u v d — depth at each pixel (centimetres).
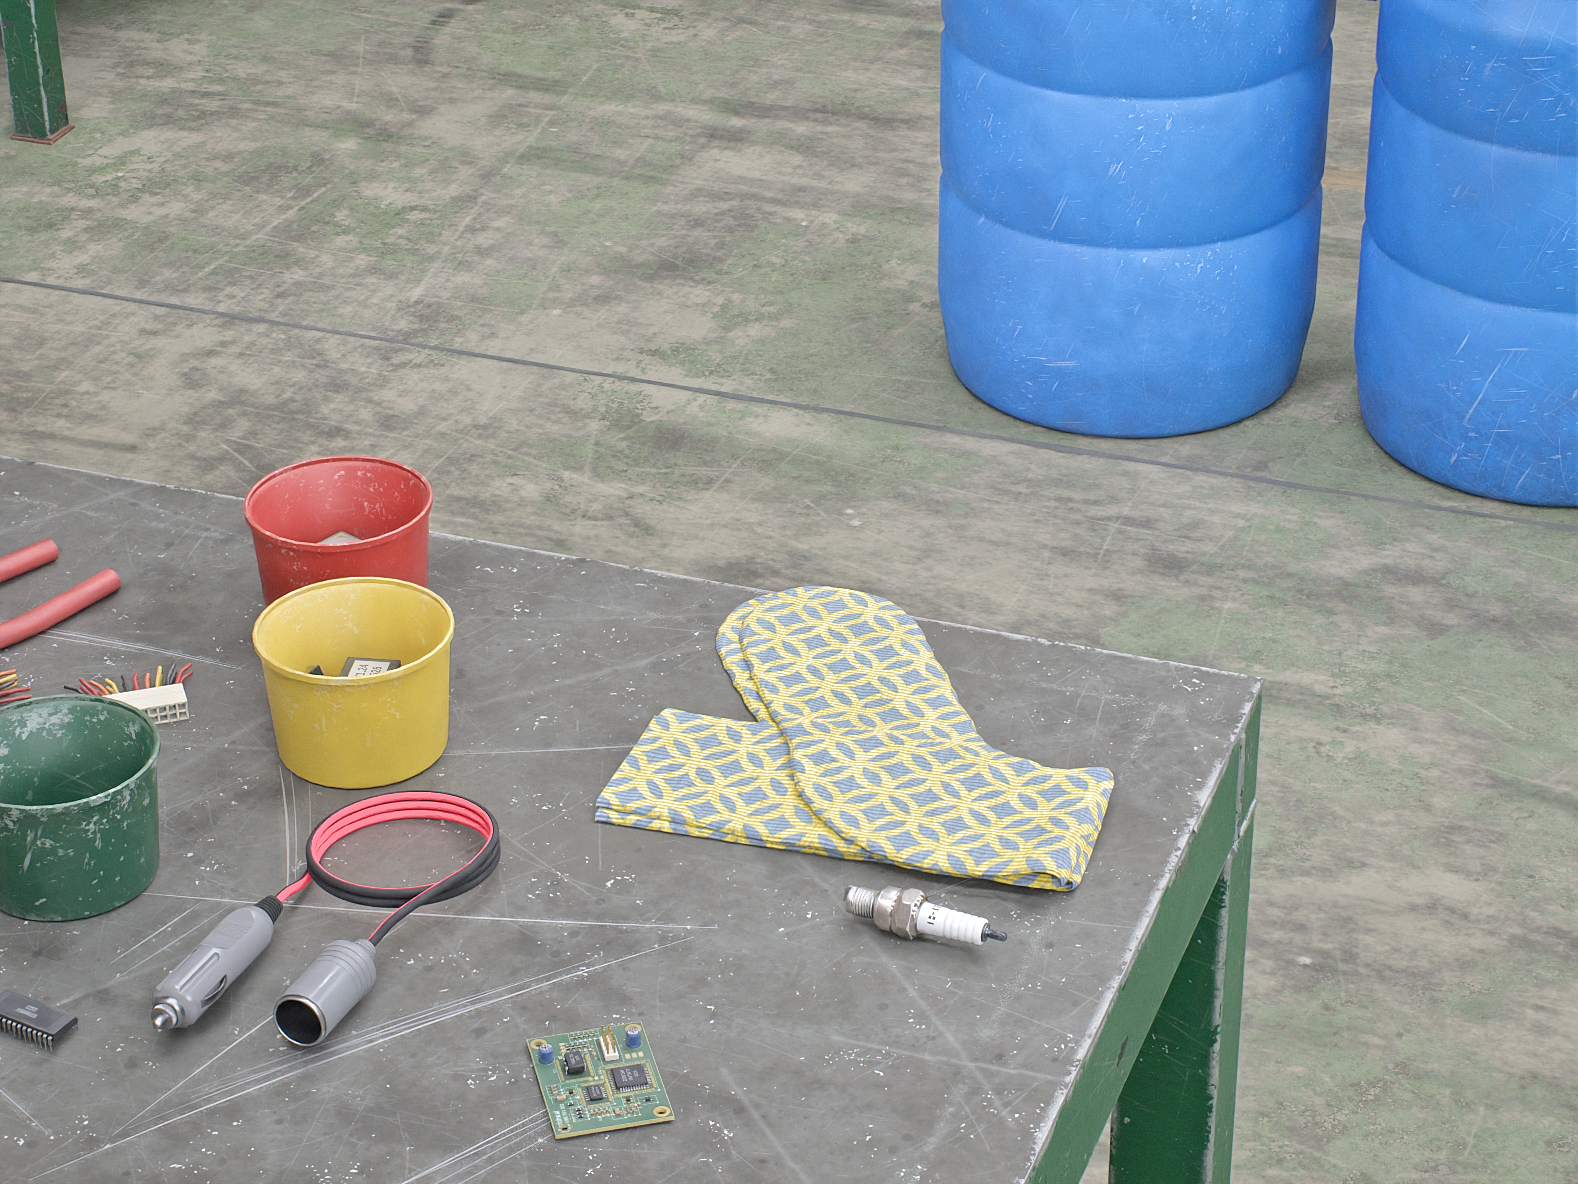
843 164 429.7
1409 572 343.5
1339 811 307.9
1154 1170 169.1
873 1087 134.5
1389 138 347.5
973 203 362.3
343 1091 134.5
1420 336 350.7
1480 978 286.9
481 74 455.6
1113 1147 169.3
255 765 154.1
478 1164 130.7
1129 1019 143.3
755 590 166.8
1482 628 334.3
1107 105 347.5
